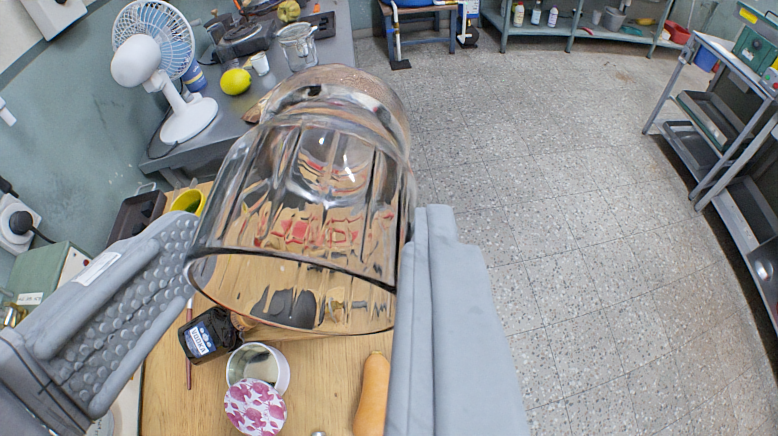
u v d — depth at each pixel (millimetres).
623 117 1710
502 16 2260
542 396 935
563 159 1540
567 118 1728
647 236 1220
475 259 58
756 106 957
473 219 1389
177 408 334
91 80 490
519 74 2036
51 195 389
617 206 1336
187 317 404
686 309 984
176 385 354
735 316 888
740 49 789
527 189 1452
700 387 779
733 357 791
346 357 370
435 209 79
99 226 521
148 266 74
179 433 313
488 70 2085
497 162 1567
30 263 254
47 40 334
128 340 63
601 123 1686
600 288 1126
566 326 1065
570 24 2171
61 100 405
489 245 1307
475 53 2247
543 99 1850
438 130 1745
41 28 309
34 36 302
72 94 435
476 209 1418
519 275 1214
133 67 459
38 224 336
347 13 1018
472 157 1602
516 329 1092
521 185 1469
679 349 899
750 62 756
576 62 2127
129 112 640
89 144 499
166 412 330
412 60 2242
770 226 930
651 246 1188
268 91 743
